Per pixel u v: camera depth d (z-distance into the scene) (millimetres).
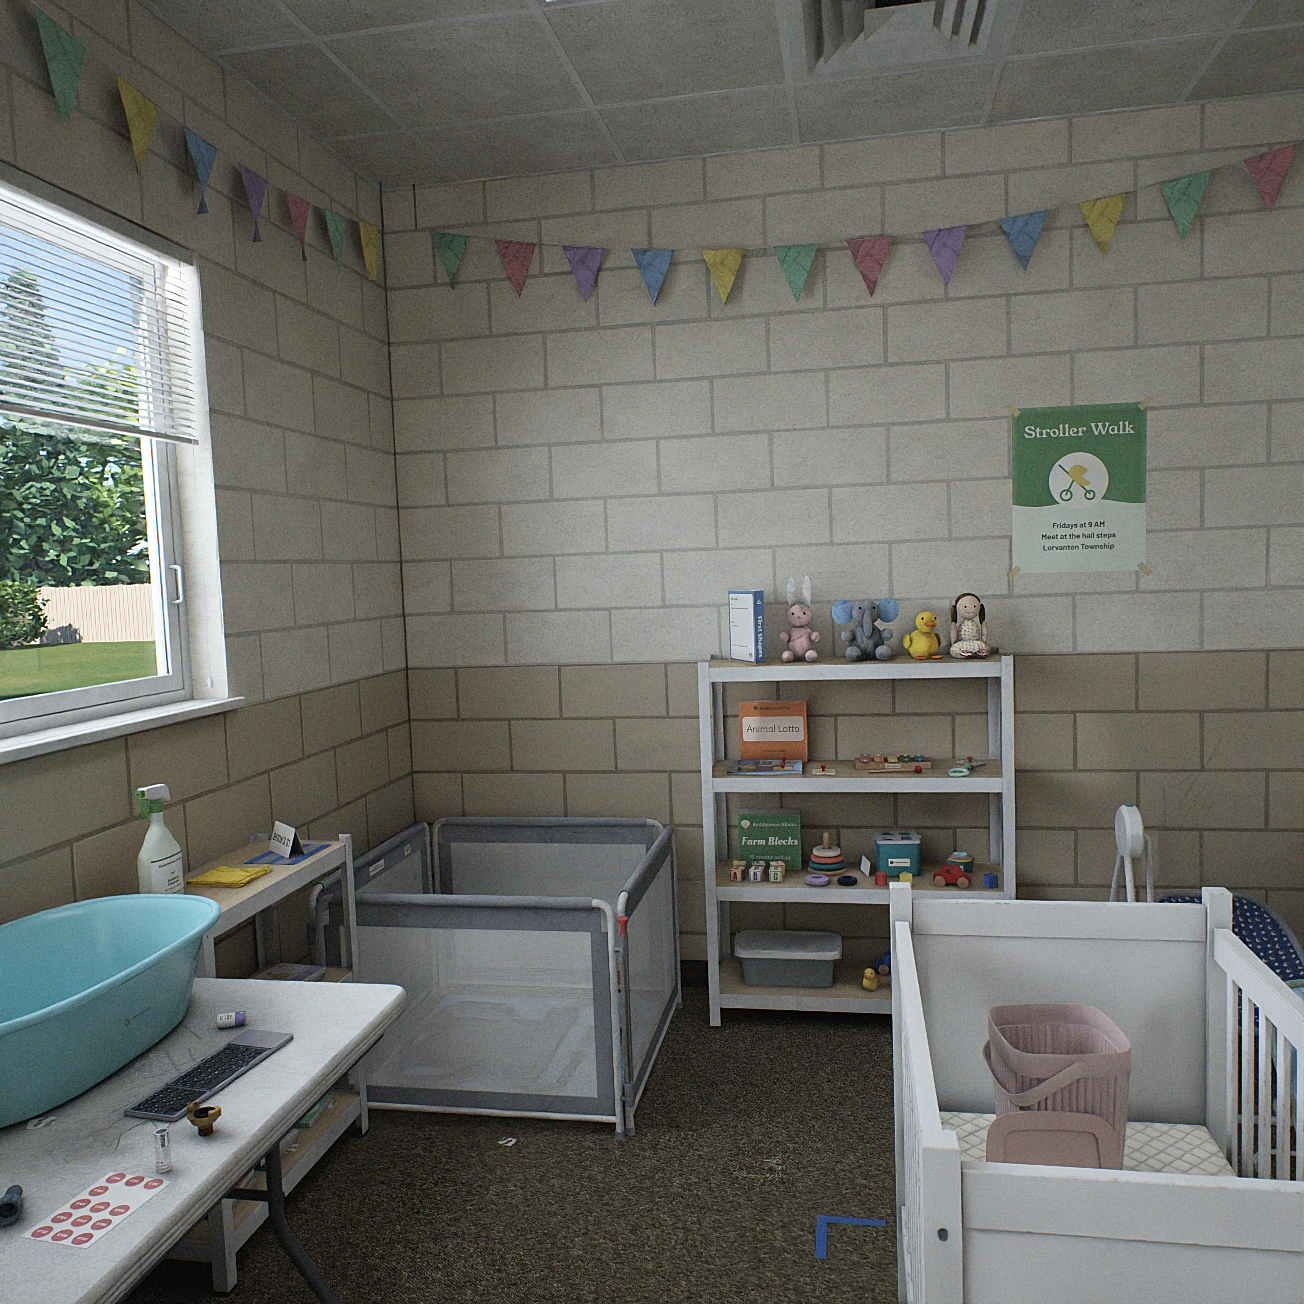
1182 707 3620
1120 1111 1751
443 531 4042
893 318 3687
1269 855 3610
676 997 3766
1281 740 3574
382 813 3873
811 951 3624
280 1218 2050
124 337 2610
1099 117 3520
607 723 3989
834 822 3865
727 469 3832
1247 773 3602
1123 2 2813
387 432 3991
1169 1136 2039
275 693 3175
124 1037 1816
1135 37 3008
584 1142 2940
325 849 2897
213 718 2866
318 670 3435
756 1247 2459
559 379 3915
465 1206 2662
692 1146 2899
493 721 4069
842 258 3702
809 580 3661
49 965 2093
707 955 3990
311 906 3116
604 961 2927
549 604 3991
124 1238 1358
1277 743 3577
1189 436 3549
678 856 3980
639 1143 2925
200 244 2856
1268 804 3599
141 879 2369
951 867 3500
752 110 3393
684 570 3889
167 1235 1394
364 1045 1960
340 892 3296
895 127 3570
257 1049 1881
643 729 3965
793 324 3749
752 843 3783
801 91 3270
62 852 2308
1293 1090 2516
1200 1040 2101
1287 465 3504
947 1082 2198
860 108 3410
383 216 3985
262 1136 1619
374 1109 3168
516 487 3978
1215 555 3563
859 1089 3178
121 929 2175
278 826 2897
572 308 3886
